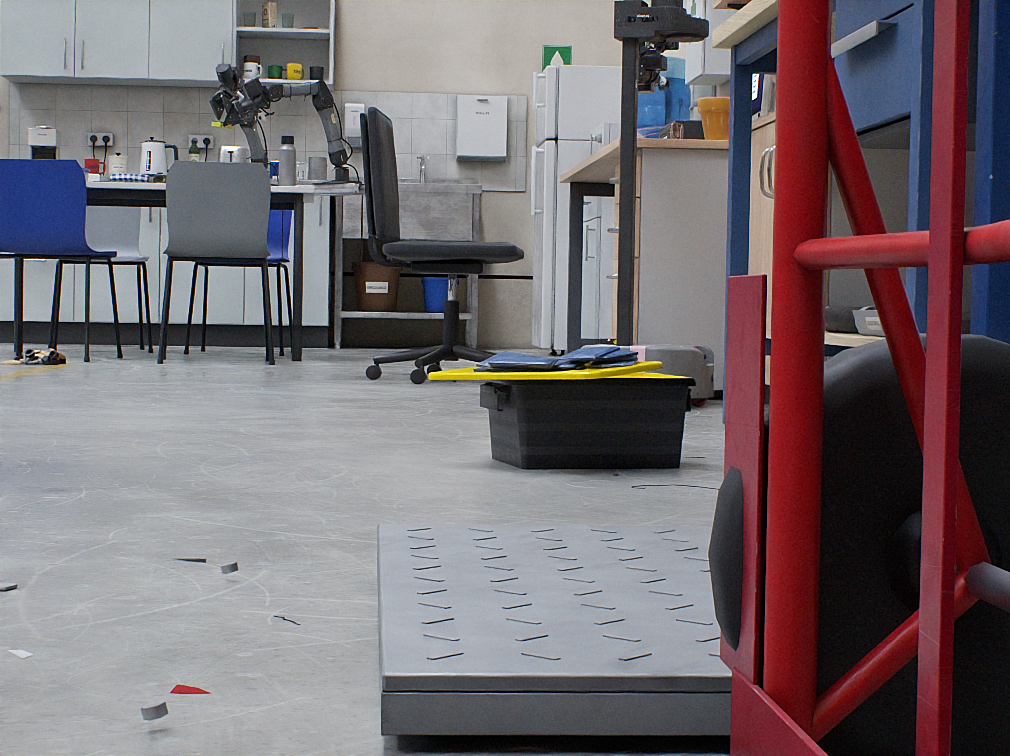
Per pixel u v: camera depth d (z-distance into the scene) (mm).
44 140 9697
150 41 9815
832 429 995
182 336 9710
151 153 9868
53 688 1243
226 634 1454
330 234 9963
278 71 10057
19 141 10103
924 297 2686
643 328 5130
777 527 942
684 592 1395
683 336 5139
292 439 3460
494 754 1084
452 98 10266
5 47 9760
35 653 1362
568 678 1083
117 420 3893
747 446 988
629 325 4742
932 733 757
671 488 2669
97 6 9786
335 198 10253
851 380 997
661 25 4671
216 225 7156
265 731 1131
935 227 762
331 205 10097
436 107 10262
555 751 1094
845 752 1007
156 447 3223
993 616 1018
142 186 7533
